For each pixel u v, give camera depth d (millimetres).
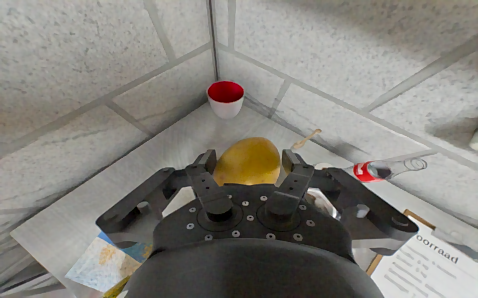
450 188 323
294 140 426
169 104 386
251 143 153
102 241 306
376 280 306
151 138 434
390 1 162
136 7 205
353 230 71
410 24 168
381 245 70
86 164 339
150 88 312
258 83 372
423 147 279
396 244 68
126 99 292
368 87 244
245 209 78
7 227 316
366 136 328
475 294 308
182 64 324
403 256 326
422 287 307
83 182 374
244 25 269
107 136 324
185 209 78
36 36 165
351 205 87
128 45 230
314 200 319
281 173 386
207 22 294
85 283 279
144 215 83
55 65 191
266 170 144
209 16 289
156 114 379
